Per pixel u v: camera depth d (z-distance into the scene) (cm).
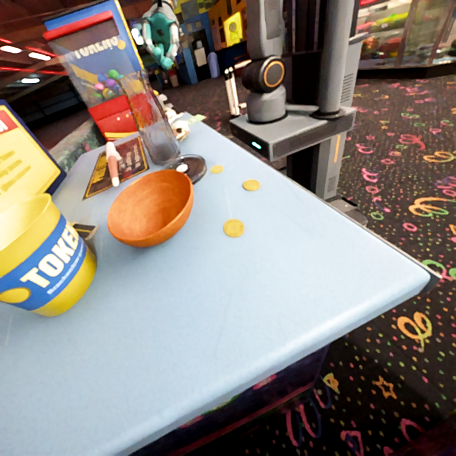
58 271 16.6
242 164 29.7
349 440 48.1
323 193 80.9
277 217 19.4
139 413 11.1
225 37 659.5
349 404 52.4
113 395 12.1
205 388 11.1
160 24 38.9
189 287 16.3
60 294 17.1
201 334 13.3
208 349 12.5
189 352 12.7
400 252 13.8
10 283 14.0
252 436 53.1
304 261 15.1
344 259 14.3
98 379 13.0
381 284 12.4
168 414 10.7
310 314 12.3
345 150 141.5
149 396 11.6
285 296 13.6
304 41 59.6
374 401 51.5
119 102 76.1
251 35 56.0
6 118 40.6
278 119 64.1
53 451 10.9
